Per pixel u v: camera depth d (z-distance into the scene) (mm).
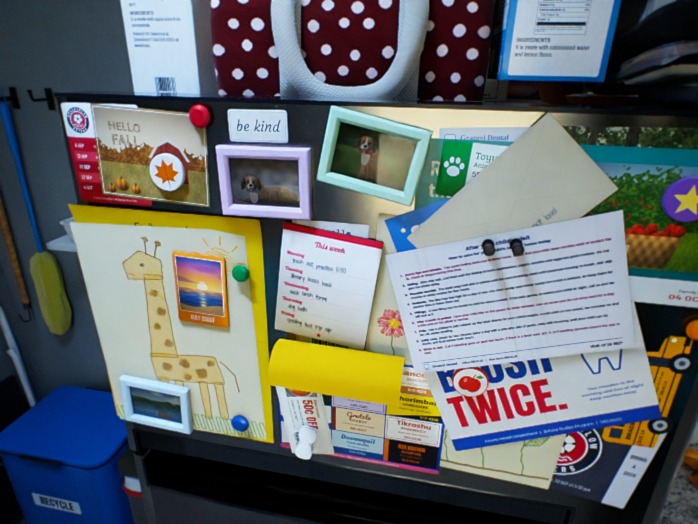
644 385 459
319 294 493
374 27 498
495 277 447
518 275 441
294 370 479
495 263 442
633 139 381
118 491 1437
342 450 574
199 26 570
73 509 1439
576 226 413
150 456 684
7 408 1592
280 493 702
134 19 567
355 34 503
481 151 408
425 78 514
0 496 1576
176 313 548
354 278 477
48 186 1425
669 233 402
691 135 371
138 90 601
